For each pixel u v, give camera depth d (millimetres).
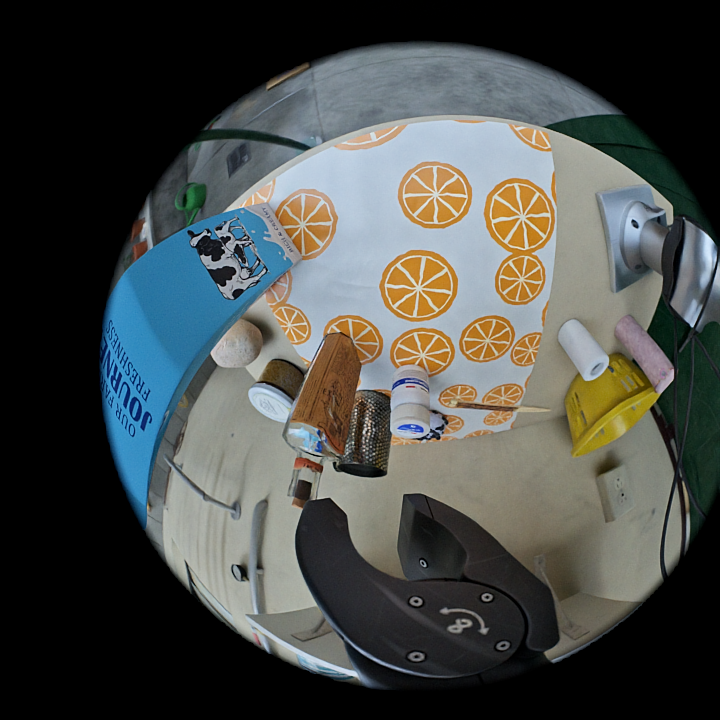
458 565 58
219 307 73
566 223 137
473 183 122
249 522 307
